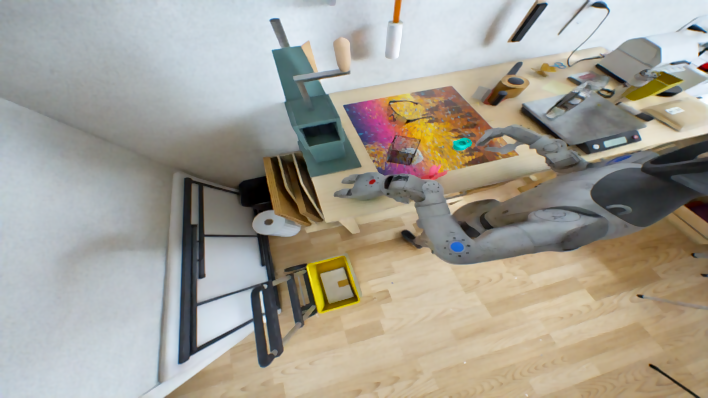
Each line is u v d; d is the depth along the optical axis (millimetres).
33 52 456
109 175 701
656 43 654
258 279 1111
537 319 1126
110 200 674
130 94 598
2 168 482
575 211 316
